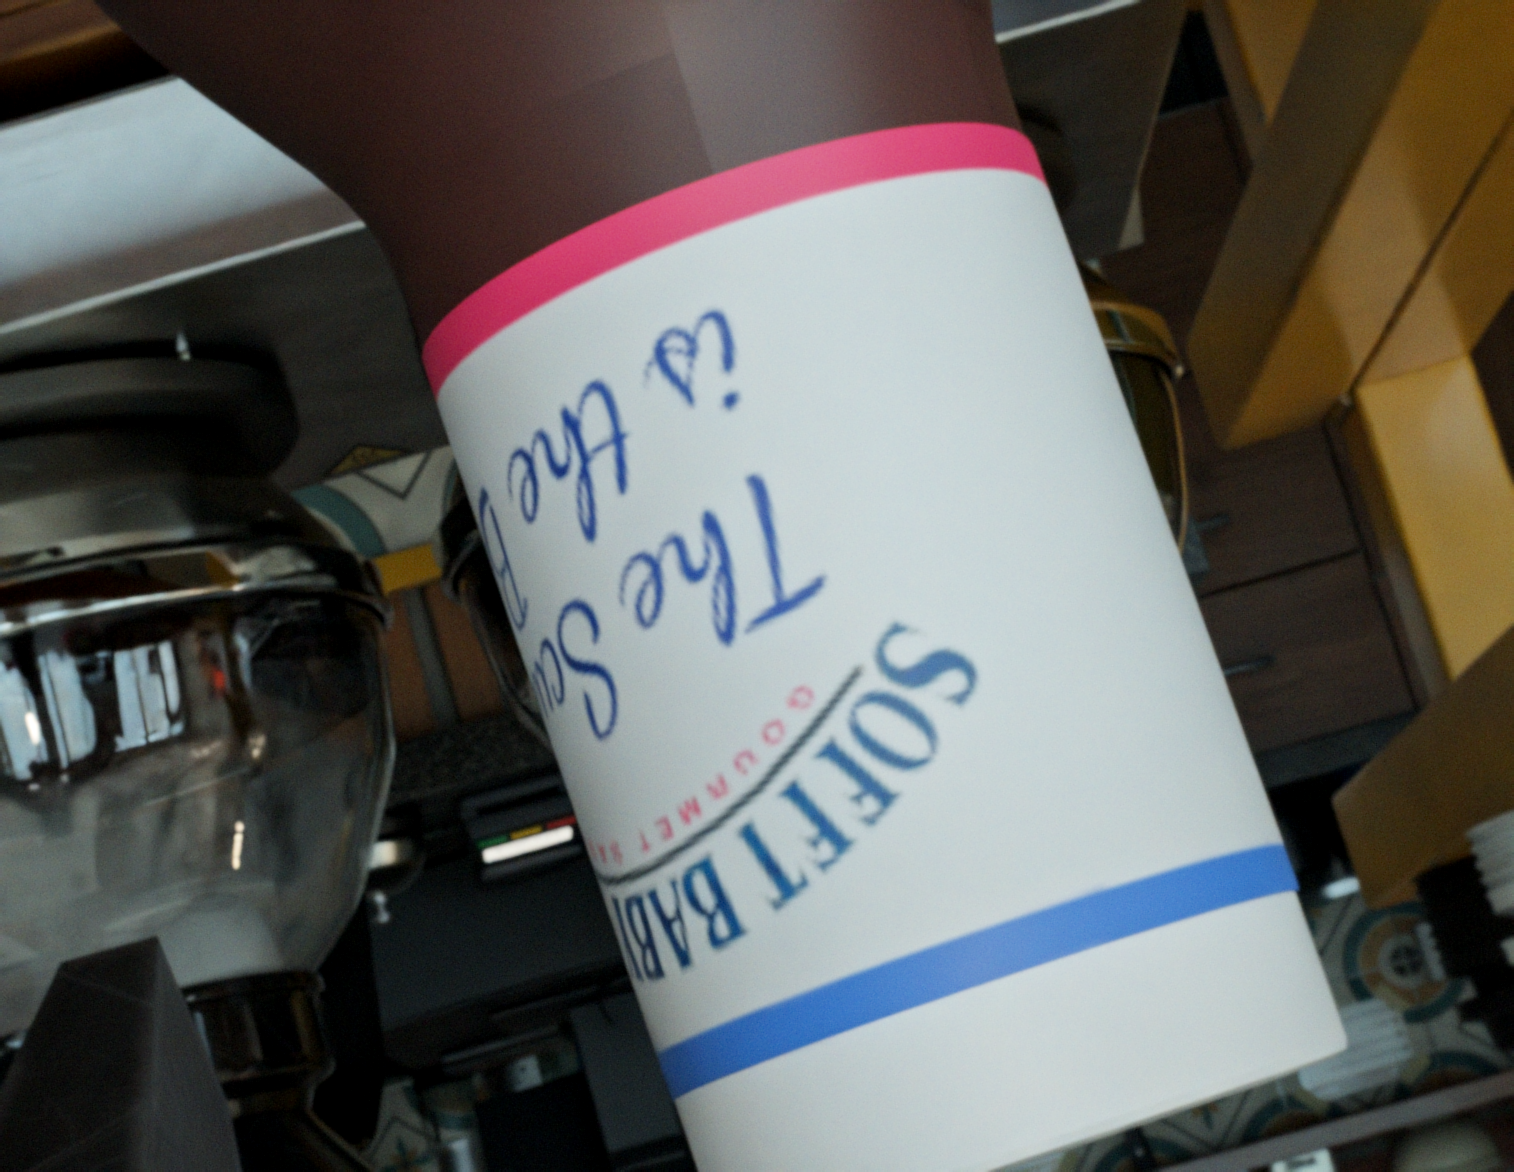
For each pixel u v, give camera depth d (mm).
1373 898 1171
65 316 718
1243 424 1182
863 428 209
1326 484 4174
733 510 209
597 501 214
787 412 209
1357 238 979
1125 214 865
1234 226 1079
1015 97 752
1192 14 4274
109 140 722
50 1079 171
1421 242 1004
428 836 2546
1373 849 1146
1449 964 1070
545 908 2665
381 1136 4685
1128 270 4232
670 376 211
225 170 720
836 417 209
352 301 761
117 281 717
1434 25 807
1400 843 1099
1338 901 4660
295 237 716
